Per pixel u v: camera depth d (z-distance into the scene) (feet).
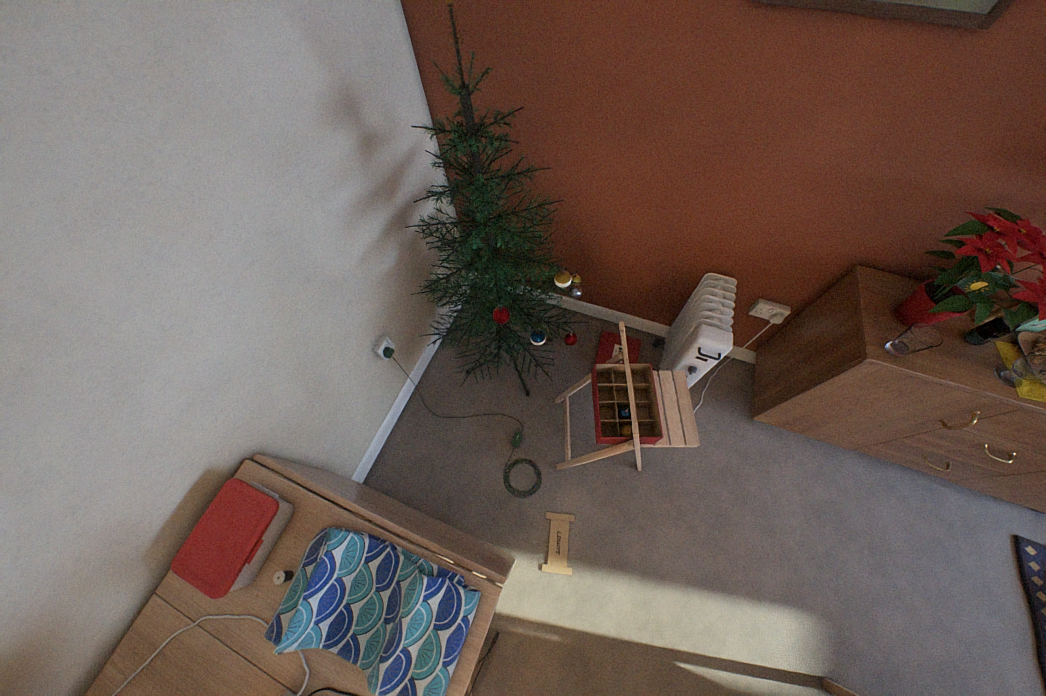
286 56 2.435
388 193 3.986
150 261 2.079
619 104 3.339
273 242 2.840
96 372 1.983
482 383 6.124
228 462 3.055
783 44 2.516
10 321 1.598
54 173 1.590
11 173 1.467
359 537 2.584
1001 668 3.891
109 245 1.871
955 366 3.099
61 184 1.624
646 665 4.150
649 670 4.124
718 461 5.295
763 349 5.426
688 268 4.835
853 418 4.116
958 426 3.331
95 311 1.898
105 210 1.809
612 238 4.895
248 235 2.621
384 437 5.640
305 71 2.604
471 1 3.014
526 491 5.225
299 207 2.964
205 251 2.365
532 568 4.735
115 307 1.981
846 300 3.779
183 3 1.821
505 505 5.150
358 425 4.903
